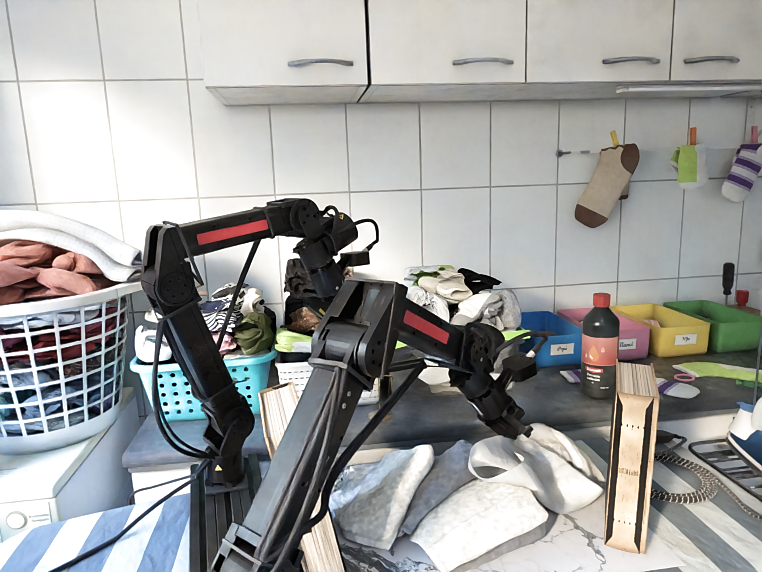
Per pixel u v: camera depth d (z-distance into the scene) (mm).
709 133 1650
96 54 1385
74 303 1078
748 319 1554
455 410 1183
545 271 1657
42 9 1351
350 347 631
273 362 1533
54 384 1193
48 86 1383
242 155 1477
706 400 1197
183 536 880
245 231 900
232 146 1469
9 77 1367
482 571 779
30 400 1121
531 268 1649
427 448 921
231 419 922
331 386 599
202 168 1469
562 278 1669
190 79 1427
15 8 1342
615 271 1689
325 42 1164
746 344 1487
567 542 834
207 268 1518
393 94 1347
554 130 1583
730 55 1292
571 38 1234
